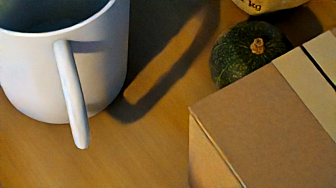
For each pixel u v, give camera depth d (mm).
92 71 683
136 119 751
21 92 705
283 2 781
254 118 608
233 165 590
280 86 621
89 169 727
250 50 727
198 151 645
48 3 782
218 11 806
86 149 737
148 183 721
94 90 711
